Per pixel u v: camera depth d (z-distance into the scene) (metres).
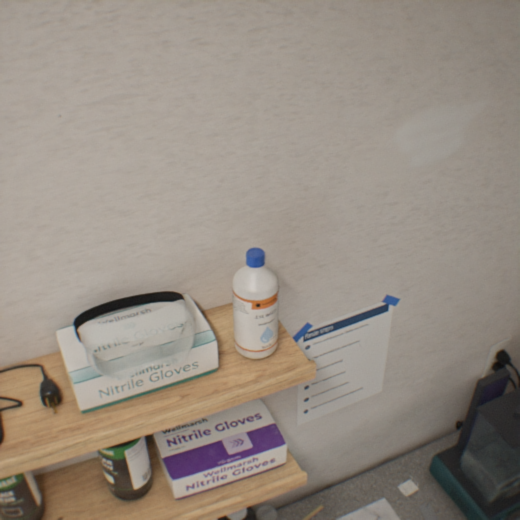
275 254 1.061
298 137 0.956
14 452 0.804
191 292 1.026
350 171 1.036
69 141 0.801
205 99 0.855
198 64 0.823
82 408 0.859
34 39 0.710
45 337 0.946
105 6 0.727
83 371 0.846
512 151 1.189
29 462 0.795
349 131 0.992
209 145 0.897
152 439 1.175
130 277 0.958
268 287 0.893
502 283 1.414
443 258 1.265
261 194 0.983
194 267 1.002
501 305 1.462
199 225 0.963
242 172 0.946
